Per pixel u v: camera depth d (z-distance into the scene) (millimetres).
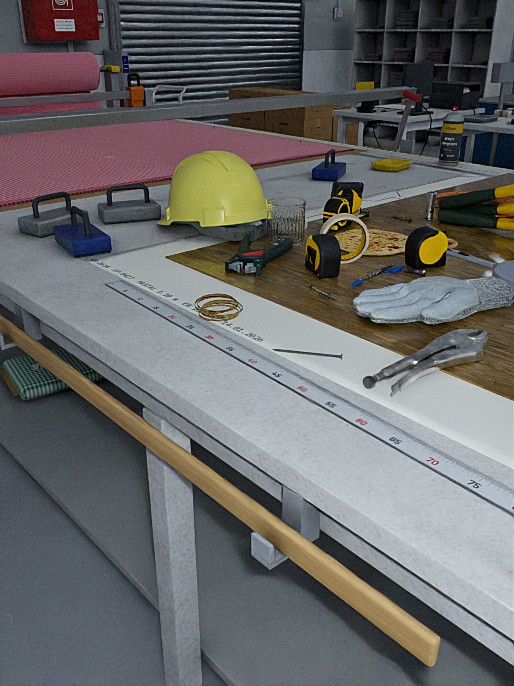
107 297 1118
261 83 8165
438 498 636
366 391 826
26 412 1921
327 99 2066
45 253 1340
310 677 1133
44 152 2420
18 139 2712
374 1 8579
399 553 594
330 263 1178
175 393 824
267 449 711
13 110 3562
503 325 1005
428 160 2326
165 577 1075
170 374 866
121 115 1618
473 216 1490
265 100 1900
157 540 1057
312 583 1326
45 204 1722
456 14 7445
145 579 1335
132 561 1381
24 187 1873
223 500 756
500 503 627
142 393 960
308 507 696
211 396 814
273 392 824
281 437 732
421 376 844
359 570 1359
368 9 8553
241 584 1324
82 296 1122
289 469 686
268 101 1909
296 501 693
